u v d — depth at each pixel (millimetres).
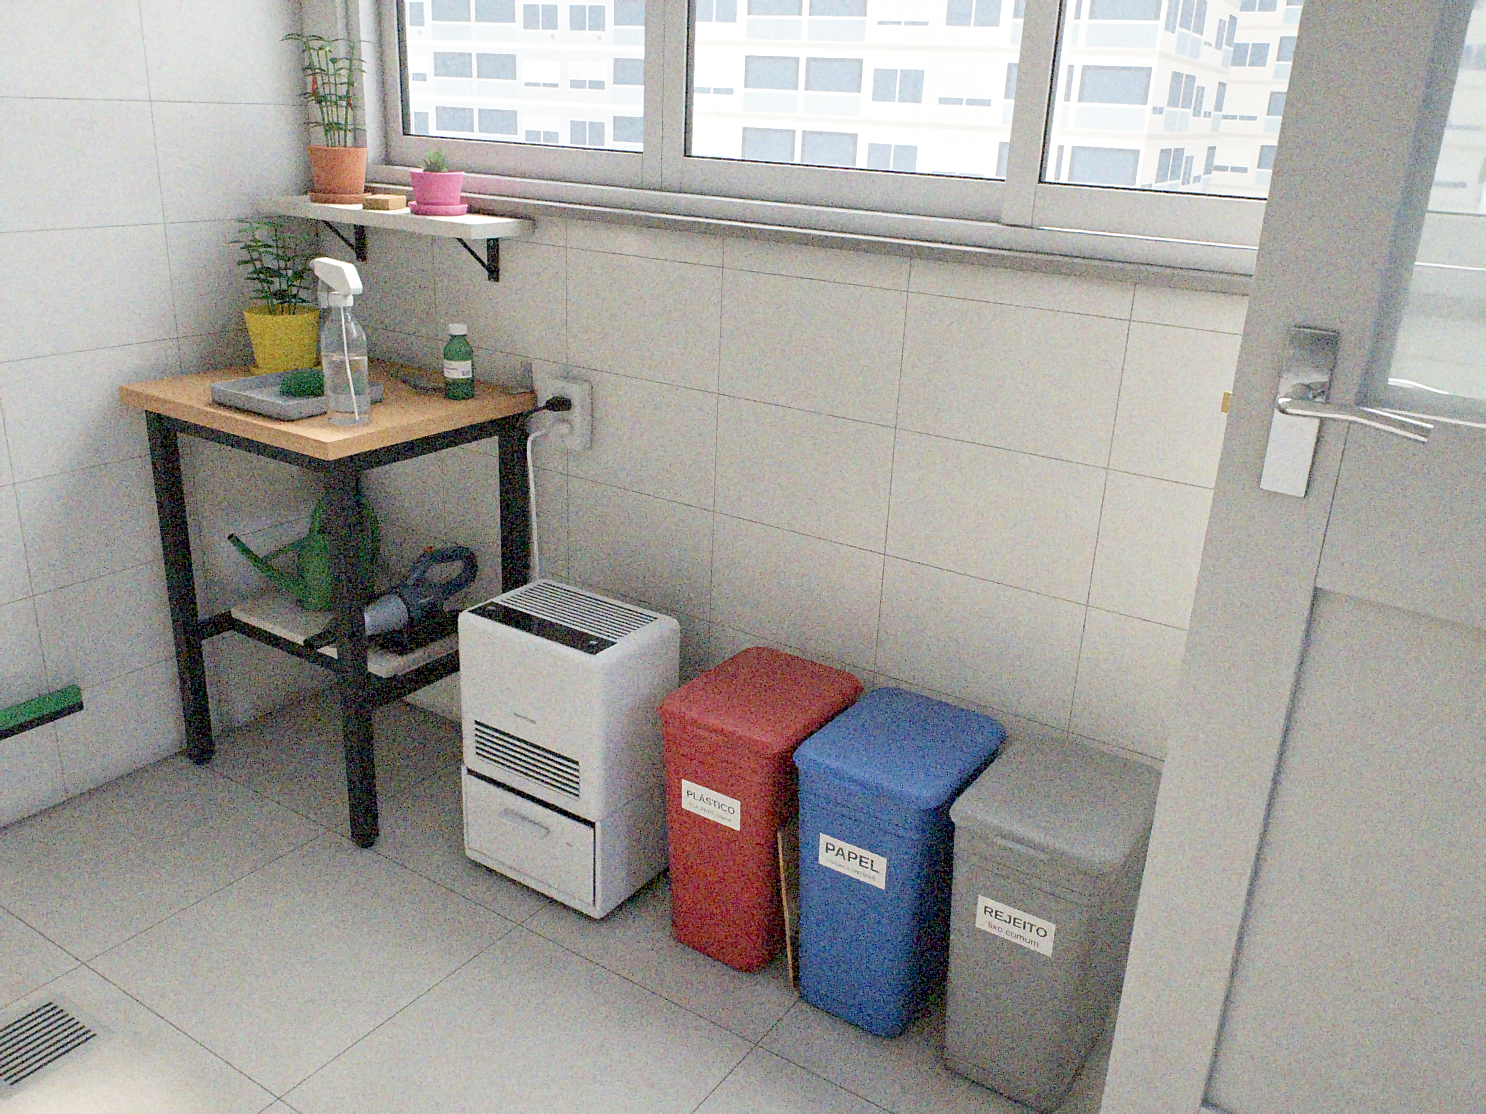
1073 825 1539
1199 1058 1330
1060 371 1670
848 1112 1629
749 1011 1801
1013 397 1717
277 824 2199
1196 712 1236
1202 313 1549
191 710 2327
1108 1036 1785
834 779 1640
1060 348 1661
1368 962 1201
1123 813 1570
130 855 2092
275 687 2581
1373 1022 1212
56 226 2000
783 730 1738
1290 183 1064
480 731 1991
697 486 2065
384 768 2395
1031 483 1736
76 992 1776
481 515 2374
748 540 2037
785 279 1867
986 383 1733
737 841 1795
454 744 2494
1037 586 1773
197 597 2375
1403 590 1086
